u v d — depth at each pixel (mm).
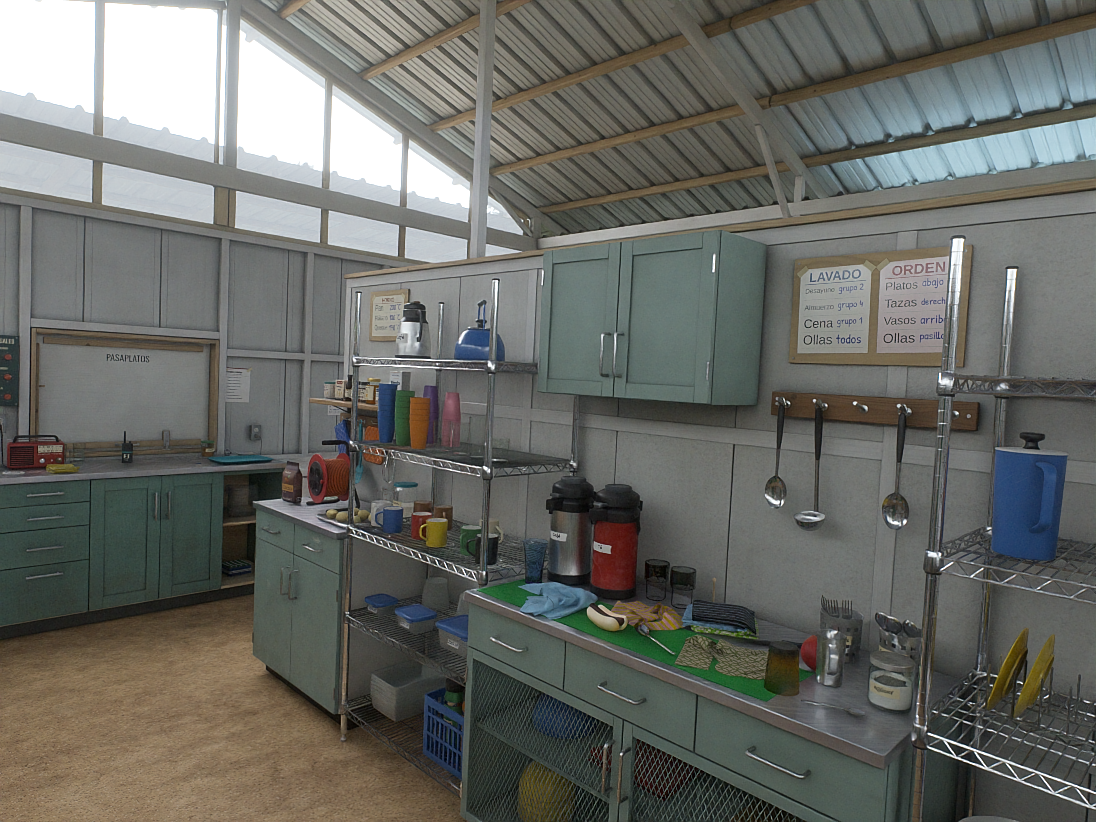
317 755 2915
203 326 5097
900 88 4423
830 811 1482
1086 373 1613
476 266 3118
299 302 5586
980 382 1762
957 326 1387
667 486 2417
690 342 2024
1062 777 1646
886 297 1907
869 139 4958
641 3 4311
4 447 4337
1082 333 1619
